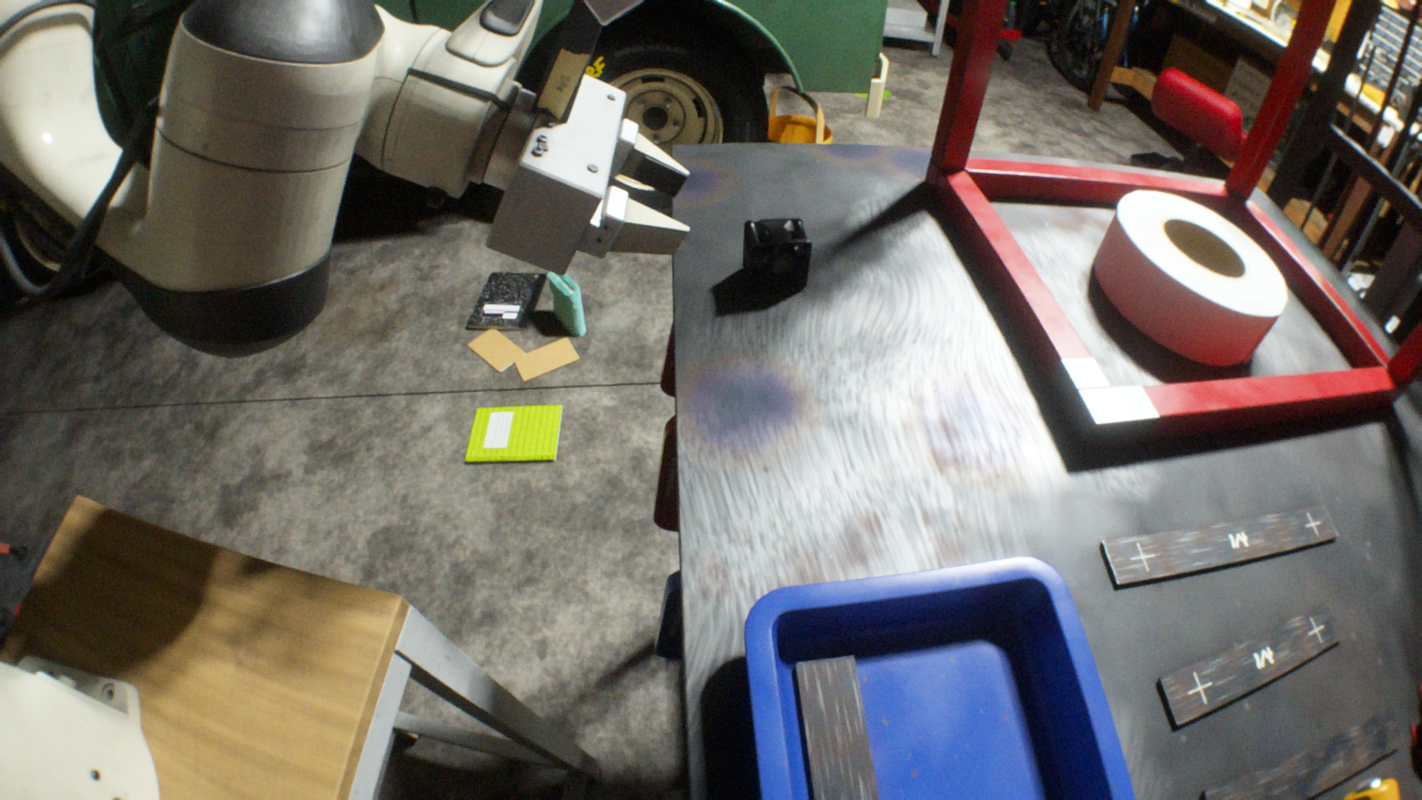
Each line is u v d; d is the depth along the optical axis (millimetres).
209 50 159
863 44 1517
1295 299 435
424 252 1936
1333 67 438
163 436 1392
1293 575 260
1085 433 314
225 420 1441
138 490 1265
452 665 408
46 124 183
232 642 305
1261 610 248
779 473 313
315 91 192
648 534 1272
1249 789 186
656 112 1781
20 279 188
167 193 185
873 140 2498
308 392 1516
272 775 256
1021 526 291
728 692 239
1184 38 2632
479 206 2120
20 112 166
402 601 340
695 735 227
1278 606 248
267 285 228
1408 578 244
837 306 399
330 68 193
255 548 1193
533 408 1486
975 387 354
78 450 1335
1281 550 268
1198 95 1804
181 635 302
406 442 1414
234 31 162
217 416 1449
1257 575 262
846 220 468
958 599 245
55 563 317
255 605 324
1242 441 325
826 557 282
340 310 1744
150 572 328
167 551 341
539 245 305
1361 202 1414
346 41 197
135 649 288
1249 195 504
